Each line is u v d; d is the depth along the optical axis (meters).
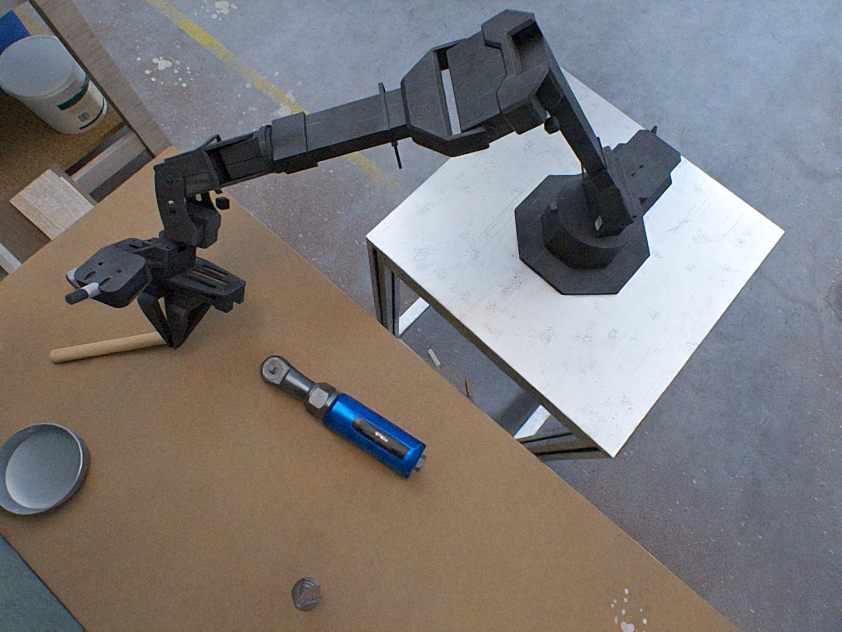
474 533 0.568
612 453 0.687
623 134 0.855
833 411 1.514
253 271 0.654
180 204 0.492
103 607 0.528
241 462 0.580
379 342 0.632
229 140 0.471
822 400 1.523
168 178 0.480
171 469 0.573
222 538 0.554
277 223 1.619
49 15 1.082
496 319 0.739
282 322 0.634
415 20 1.915
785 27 1.998
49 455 0.569
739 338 1.573
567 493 0.586
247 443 0.586
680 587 0.561
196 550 0.549
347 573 0.549
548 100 0.437
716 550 1.374
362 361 0.624
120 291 0.447
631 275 0.763
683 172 0.837
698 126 1.823
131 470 0.571
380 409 0.606
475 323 0.736
